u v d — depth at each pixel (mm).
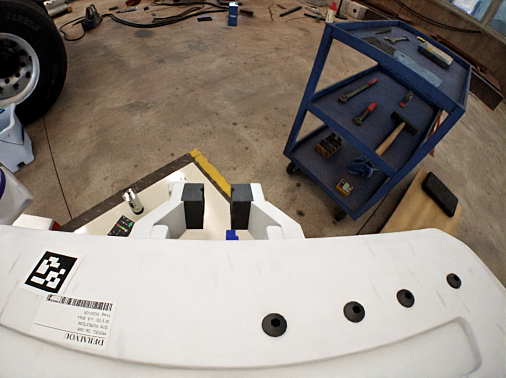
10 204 515
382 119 873
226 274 57
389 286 50
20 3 892
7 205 503
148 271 58
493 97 2078
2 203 480
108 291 52
